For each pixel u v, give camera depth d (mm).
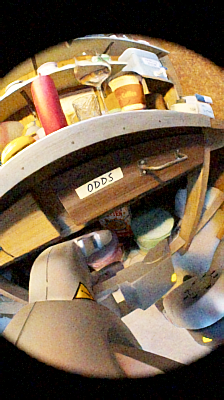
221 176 831
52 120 143
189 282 127
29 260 810
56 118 145
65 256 60
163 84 377
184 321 63
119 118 127
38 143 101
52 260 55
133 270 65
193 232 559
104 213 240
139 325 408
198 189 380
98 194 196
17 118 336
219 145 331
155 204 952
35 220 164
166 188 1117
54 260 55
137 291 50
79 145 126
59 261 55
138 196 258
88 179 176
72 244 85
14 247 161
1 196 103
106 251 485
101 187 192
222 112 431
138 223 569
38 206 158
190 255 685
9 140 134
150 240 489
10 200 140
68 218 209
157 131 198
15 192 140
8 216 135
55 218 197
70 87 378
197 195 398
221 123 223
